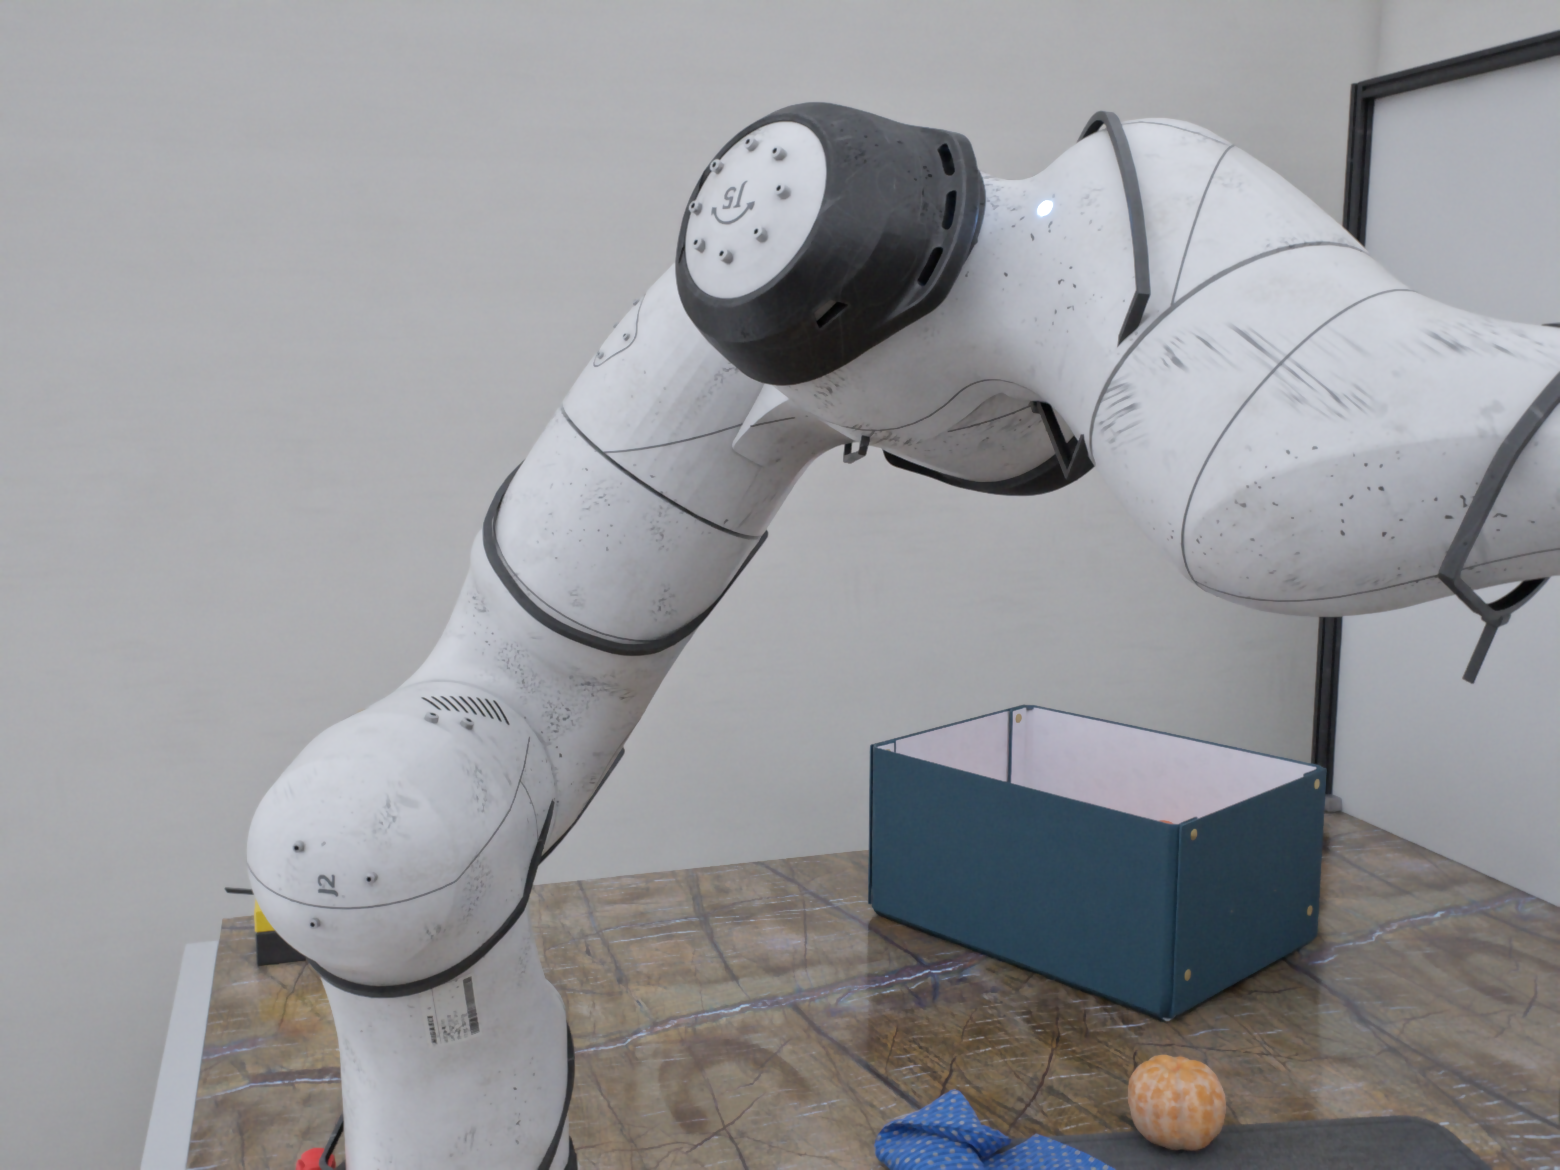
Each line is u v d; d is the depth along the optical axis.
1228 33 1.836
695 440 0.625
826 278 0.505
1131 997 1.270
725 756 1.773
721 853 1.789
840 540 1.778
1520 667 1.553
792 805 1.808
